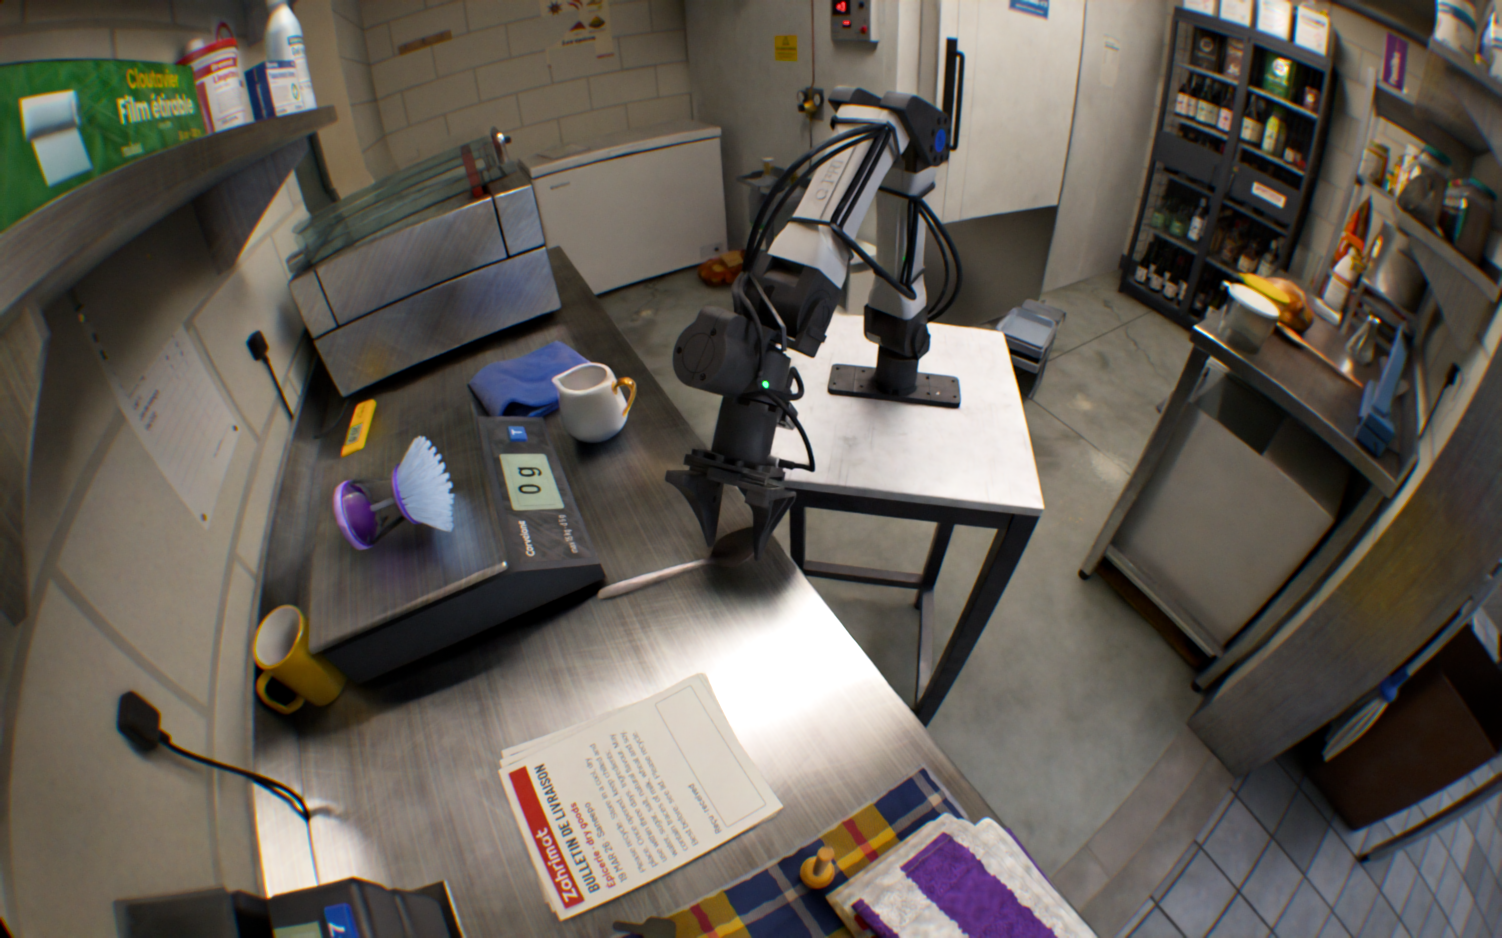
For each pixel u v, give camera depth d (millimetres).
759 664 488
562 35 2436
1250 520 1003
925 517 680
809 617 523
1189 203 2612
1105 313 2825
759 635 510
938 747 420
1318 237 1905
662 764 413
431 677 466
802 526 1354
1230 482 1036
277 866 245
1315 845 744
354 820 342
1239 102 1735
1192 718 1124
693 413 2207
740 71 2496
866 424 750
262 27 507
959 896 290
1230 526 1063
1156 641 1355
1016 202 2258
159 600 266
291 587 511
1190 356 994
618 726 438
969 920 276
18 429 66
